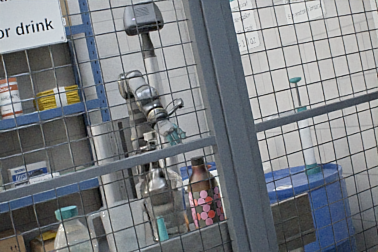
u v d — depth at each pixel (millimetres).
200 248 1336
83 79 3418
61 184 1164
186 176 3081
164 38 3651
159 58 3631
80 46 3418
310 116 1433
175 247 1310
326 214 2139
